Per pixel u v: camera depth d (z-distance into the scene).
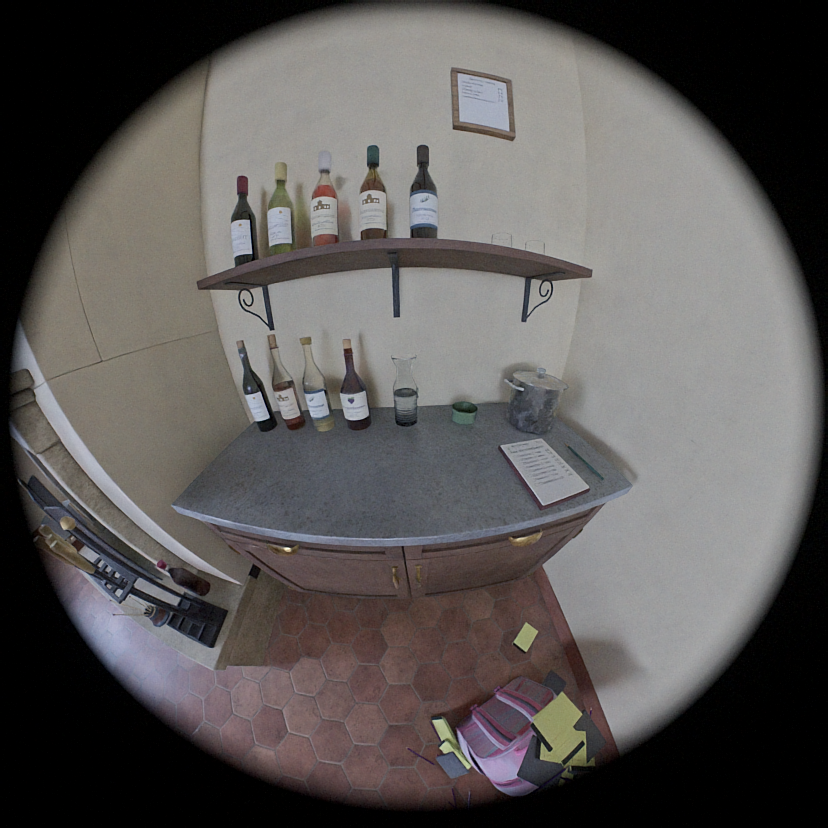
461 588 0.675
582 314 0.570
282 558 0.436
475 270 0.532
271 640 0.466
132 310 0.216
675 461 0.272
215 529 0.350
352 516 0.331
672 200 0.155
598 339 0.518
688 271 0.192
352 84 0.193
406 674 0.431
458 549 0.394
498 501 0.356
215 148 0.216
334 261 0.390
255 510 0.312
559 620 0.516
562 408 0.735
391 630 0.601
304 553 0.386
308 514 0.325
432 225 0.367
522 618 0.600
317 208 0.319
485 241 0.487
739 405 0.134
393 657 0.493
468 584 0.643
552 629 0.518
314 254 0.328
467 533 0.302
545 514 0.314
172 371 0.361
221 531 0.361
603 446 0.517
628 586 0.308
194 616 0.276
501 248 0.344
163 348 0.324
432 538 0.300
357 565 0.422
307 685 0.339
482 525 0.312
